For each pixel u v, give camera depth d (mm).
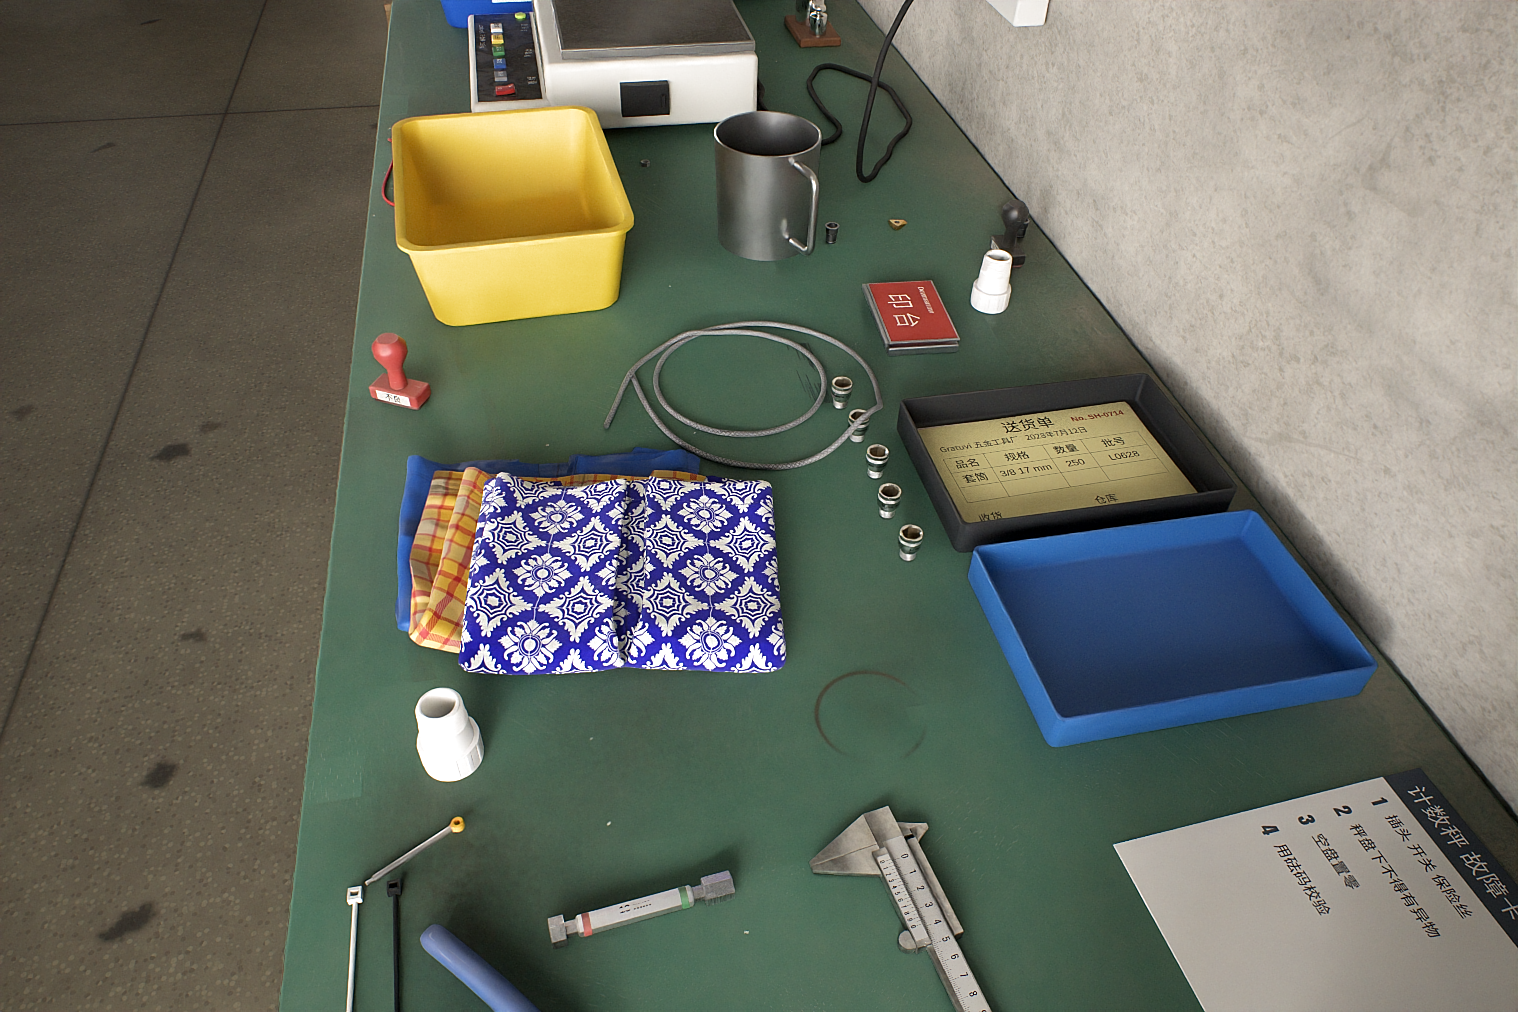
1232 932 568
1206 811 623
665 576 700
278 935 1357
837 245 1088
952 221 1134
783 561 759
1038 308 1014
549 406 879
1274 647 712
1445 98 618
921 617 725
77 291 2412
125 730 1571
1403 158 653
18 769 1517
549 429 857
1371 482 712
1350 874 595
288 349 2278
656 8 1279
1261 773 643
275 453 2032
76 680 1633
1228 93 808
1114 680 687
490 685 671
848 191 1176
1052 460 842
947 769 637
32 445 2025
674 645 667
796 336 966
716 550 728
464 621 669
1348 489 734
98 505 1913
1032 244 1104
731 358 938
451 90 1338
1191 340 894
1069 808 621
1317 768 647
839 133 1272
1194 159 859
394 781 619
